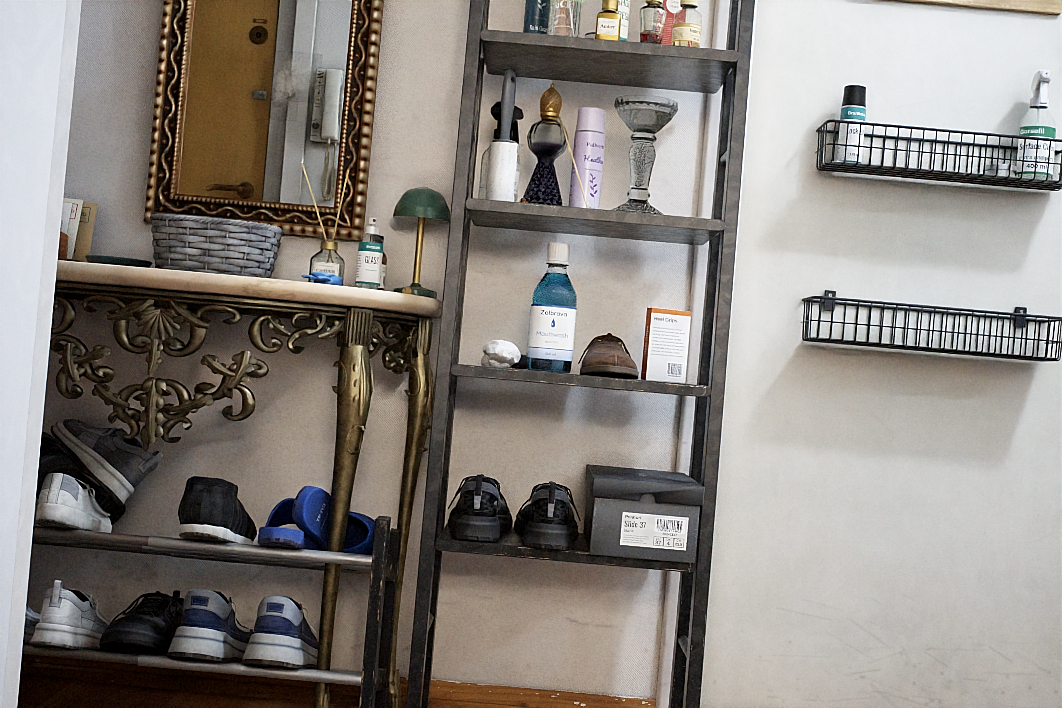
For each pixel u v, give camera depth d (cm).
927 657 248.2
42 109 71.0
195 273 208.6
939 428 248.7
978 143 248.9
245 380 212.6
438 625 242.4
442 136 243.6
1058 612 248.1
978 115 249.5
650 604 242.2
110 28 244.2
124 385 243.3
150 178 240.3
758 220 249.4
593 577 242.3
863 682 248.2
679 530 210.6
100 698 230.8
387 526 209.9
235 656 219.9
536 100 243.6
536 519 212.9
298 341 243.2
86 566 242.9
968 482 248.5
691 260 243.0
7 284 69.1
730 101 230.8
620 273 243.1
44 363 83.8
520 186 243.4
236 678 241.3
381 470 242.8
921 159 238.9
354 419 215.3
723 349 215.2
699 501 210.3
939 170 239.4
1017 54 249.6
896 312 238.5
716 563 248.6
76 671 241.3
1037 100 242.8
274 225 240.1
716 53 214.2
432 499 213.8
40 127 70.9
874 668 248.2
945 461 248.6
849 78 249.7
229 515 210.2
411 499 237.4
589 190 225.3
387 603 231.2
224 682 241.2
